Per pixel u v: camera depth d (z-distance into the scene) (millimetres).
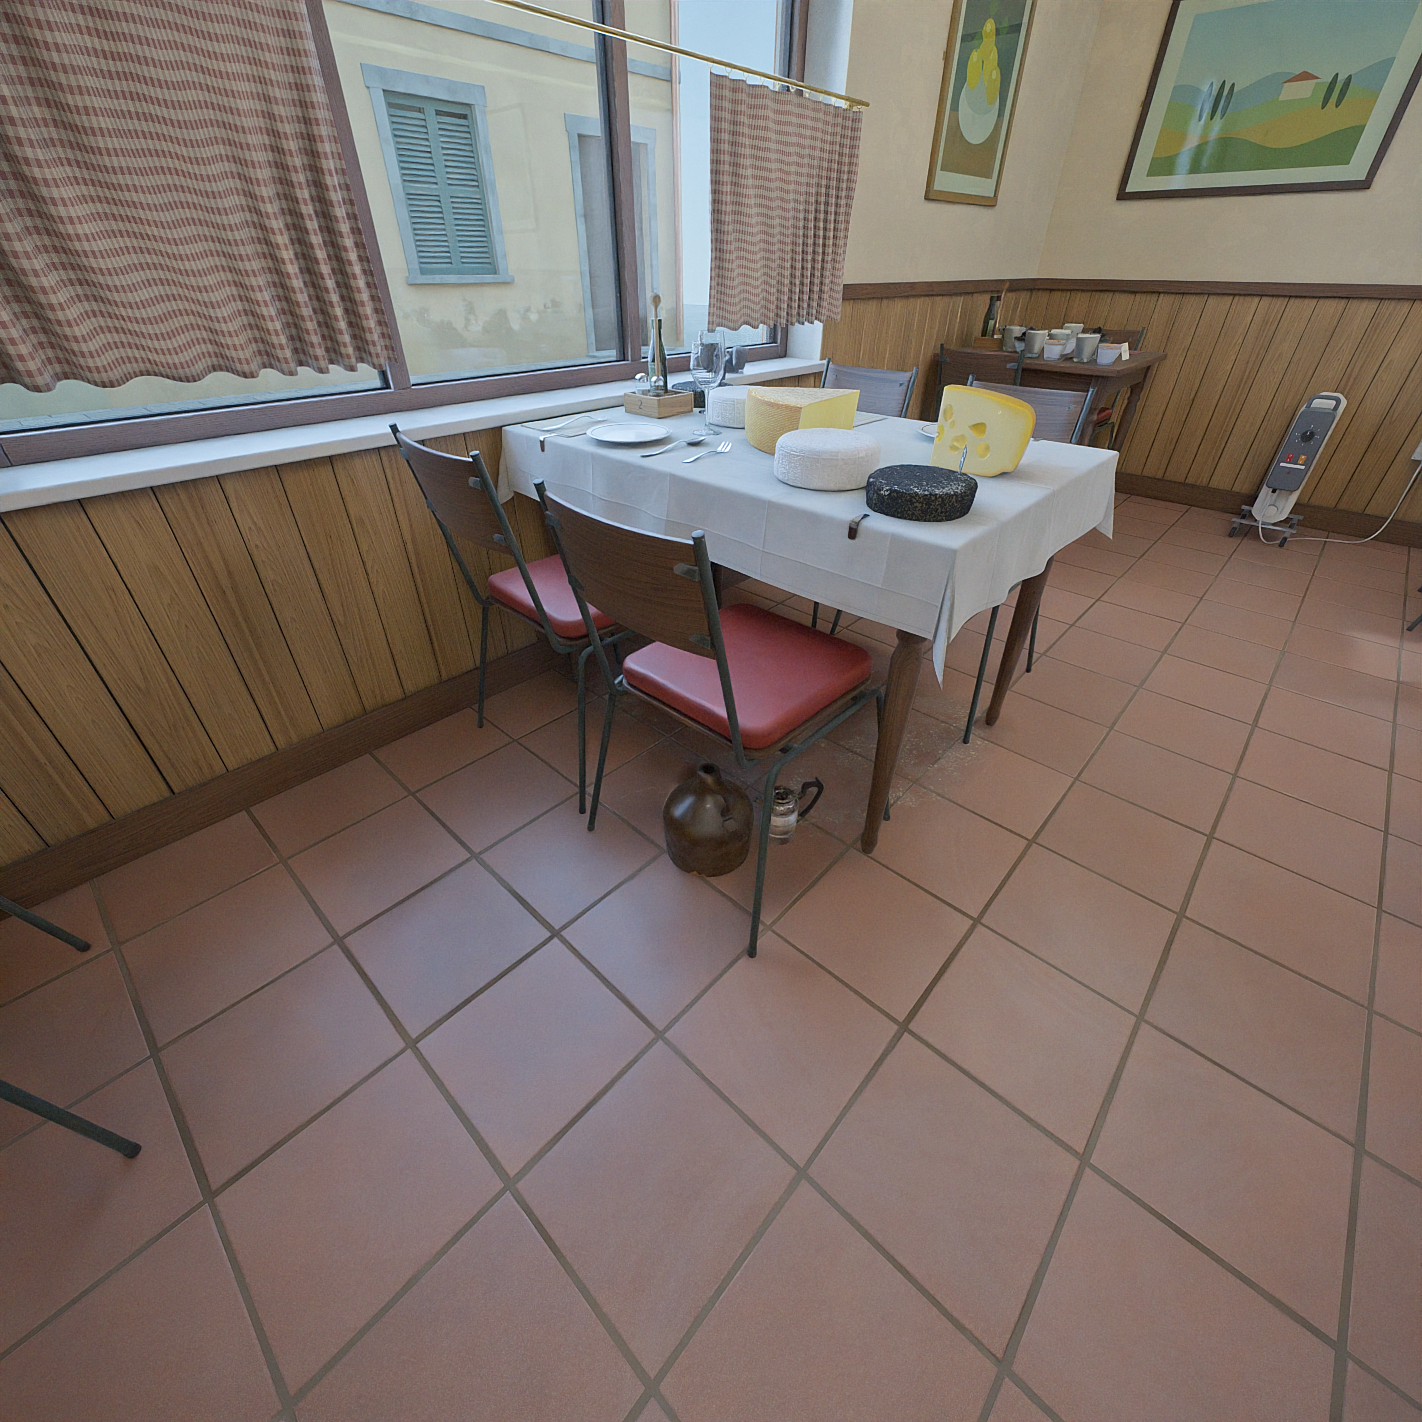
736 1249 871
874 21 2053
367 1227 890
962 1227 892
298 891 1360
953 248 2892
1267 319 3068
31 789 1258
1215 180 2987
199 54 1018
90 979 1193
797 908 1331
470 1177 939
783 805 1417
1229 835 1506
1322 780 1669
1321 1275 852
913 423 1683
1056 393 1776
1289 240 2918
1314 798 1613
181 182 1059
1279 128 2796
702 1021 1132
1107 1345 796
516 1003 1158
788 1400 756
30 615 1162
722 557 1280
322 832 1502
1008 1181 937
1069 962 1232
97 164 985
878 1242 879
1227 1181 939
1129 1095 1035
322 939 1265
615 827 1520
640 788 1631
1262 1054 1090
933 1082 1050
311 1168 947
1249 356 3162
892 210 2480
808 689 1168
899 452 1425
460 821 1534
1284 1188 932
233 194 1109
